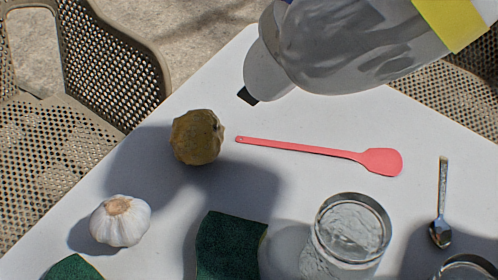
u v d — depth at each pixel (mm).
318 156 632
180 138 562
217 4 1985
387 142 651
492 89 1141
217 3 1989
